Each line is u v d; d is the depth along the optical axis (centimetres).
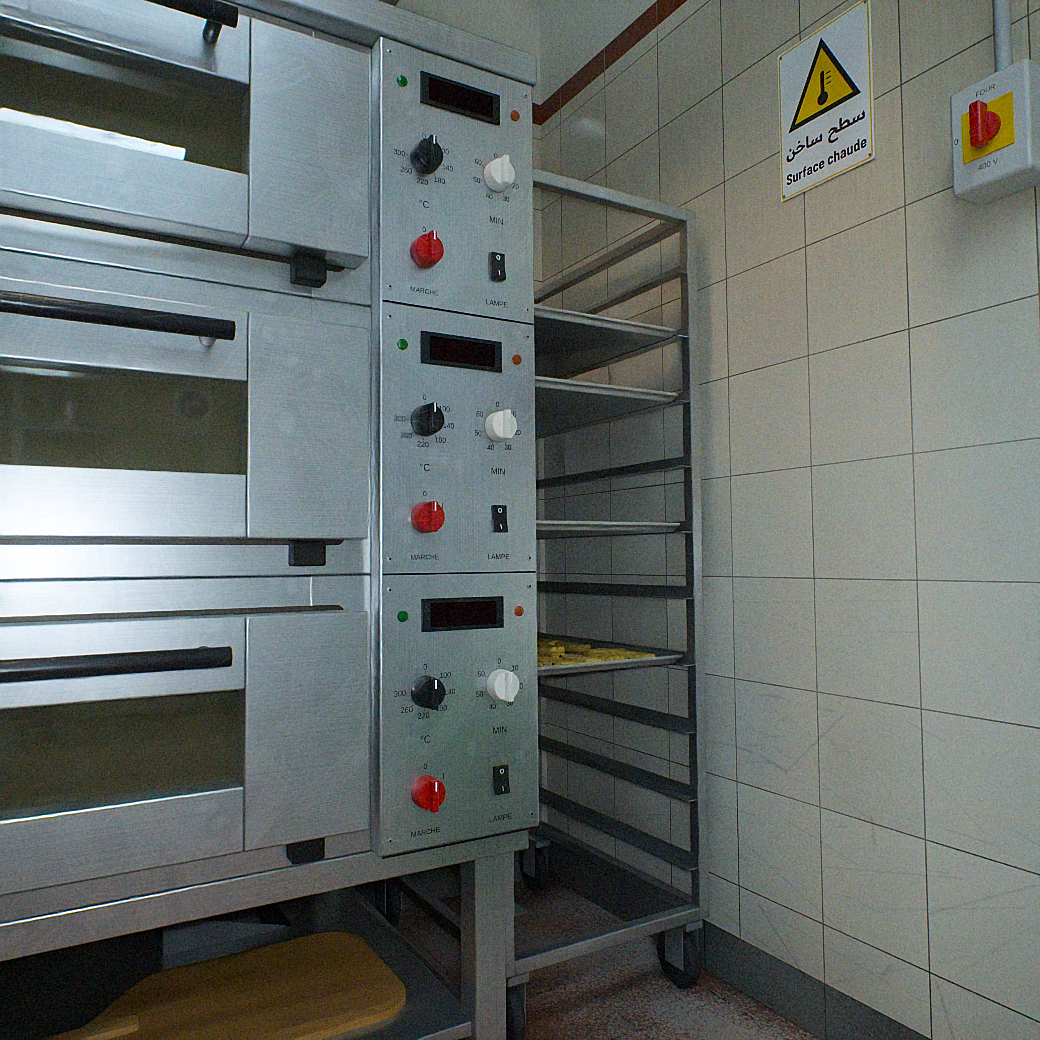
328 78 105.2
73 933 91.1
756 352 161.0
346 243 105.4
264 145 100.7
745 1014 153.2
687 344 167.0
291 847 101.0
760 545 159.2
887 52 137.3
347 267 110.8
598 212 207.1
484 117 118.8
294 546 102.5
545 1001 158.2
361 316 111.4
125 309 86.5
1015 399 118.4
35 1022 119.7
